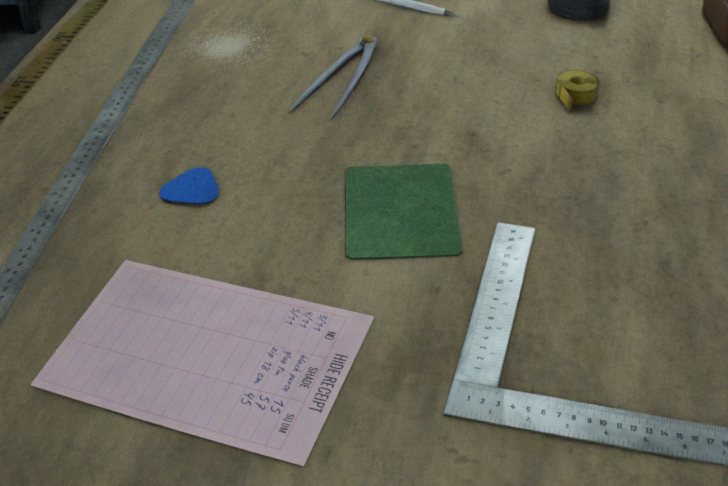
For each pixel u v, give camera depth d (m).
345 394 0.620
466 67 0.939
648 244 0.723
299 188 0.794
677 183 0.782
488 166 0.809
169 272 0.716
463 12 1.033
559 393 0.613
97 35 1.029
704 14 1.021
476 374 0.626
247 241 0.744
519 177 0.795
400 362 0.640
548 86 0.907
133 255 0.736
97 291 0.705
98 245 0.747
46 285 0.712
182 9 1.064
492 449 0.580
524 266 0.706
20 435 0.599
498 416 0.598
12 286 0.710
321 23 1.023
